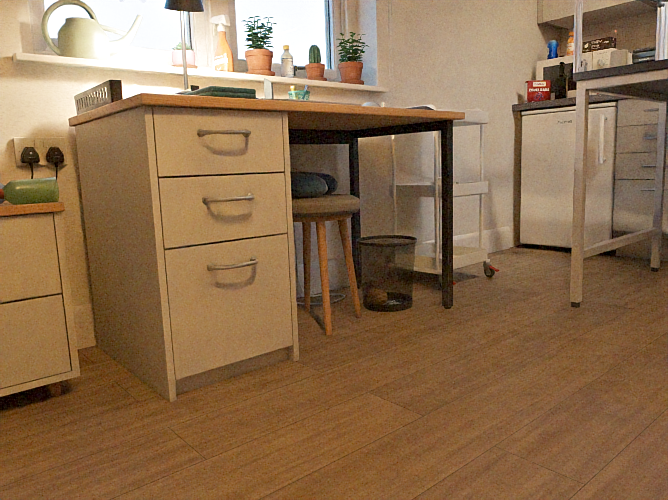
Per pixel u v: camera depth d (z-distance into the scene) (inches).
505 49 124.62
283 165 57.07
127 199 52.87
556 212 123.36
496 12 120.94
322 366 58.88
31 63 61.42
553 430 43.07
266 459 40.41
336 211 67.52
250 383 54.92
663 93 92.24
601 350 60.43
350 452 40.97
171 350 50.62
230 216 53.44
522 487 35.72
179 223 49.96
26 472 39.66
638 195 109.92
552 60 126.93
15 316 48.88
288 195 57.87
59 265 51.03
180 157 49.41
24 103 61.74
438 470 38.11
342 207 67.93
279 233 59.60
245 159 53.95
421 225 110.57
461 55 114.03
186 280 50.96
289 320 59.56
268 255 56.89
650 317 71.95
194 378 53.80
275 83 83.35
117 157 53.57
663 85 81.52
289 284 59.09
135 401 51.53
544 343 63.48
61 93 64.21
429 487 36.14
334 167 93.64
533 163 126.17
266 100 54.02
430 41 107.09
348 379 55.03
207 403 50.54
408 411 47.41
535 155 125.53
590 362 57.03
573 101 116.93
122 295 57.86
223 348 54.33
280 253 57.89
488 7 118.78
